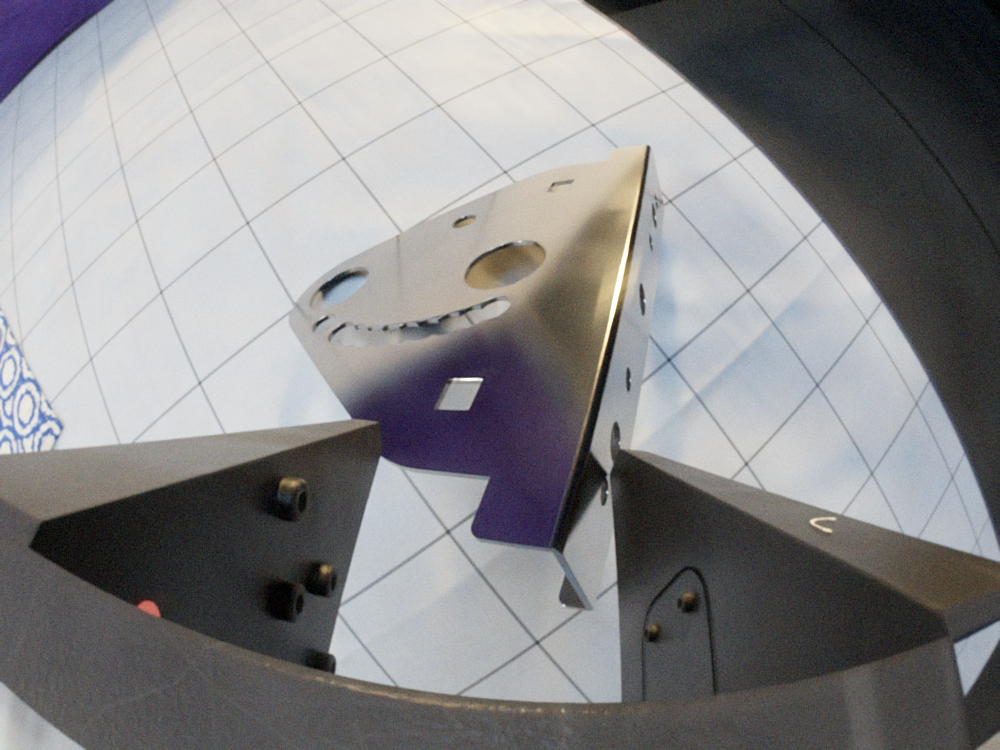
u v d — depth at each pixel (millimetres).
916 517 206
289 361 219
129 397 211
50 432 201
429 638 191
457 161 247
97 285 226
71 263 230
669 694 58
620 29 283
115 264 230
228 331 221
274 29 279
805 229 247
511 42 274
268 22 282
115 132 257
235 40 278
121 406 210
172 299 225
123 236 234
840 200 1129
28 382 207
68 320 220
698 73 1218
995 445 963
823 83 1267
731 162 256
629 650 80
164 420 209
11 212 242
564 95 262
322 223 237
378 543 201
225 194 241
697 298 232
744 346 227
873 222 1120
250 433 69
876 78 1327
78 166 250
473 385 219
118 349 217
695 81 1207
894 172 1185
